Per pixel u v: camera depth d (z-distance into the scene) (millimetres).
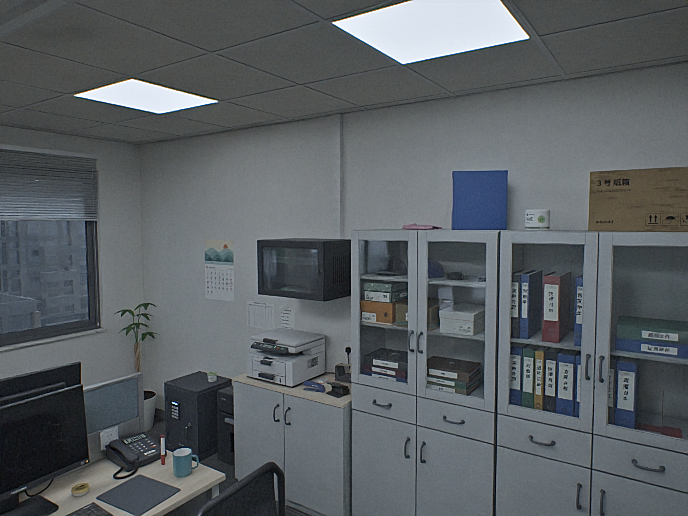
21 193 3728
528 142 2640
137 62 2221
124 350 4525
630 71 2360
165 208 4412
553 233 2216
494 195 2584
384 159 3137
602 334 2128
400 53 2102
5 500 1836
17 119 3441
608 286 2105
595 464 2173
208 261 4128
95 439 2242
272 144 3658
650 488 2059
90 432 2227
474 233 2421
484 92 2741
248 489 1734
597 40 1970
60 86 2609
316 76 2446
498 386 2397
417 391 2646
